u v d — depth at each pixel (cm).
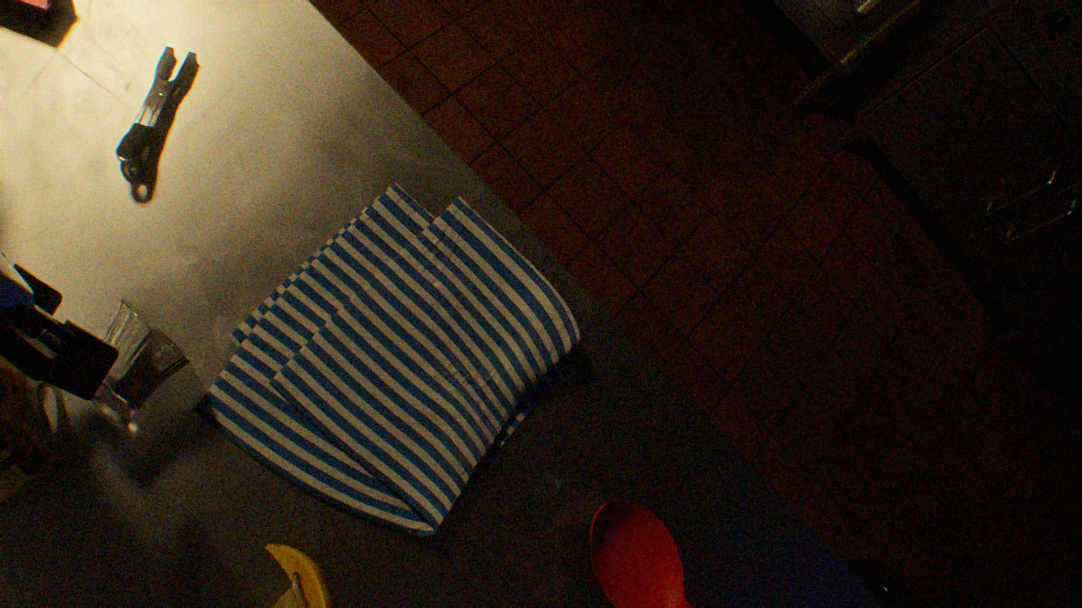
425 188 50.7
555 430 48.7
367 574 41.5
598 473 48.8
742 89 189.7
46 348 25.2
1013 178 155.0
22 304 25.7
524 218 154.7
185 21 47.7
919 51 171.3
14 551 33.7
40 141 41.3
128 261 41.7
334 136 49.4
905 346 183.8
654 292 160.5
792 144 190.4
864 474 166.4
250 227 45.4
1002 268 173.5
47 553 34.5
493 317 49.0
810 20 174.2
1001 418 191.1
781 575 51.2
